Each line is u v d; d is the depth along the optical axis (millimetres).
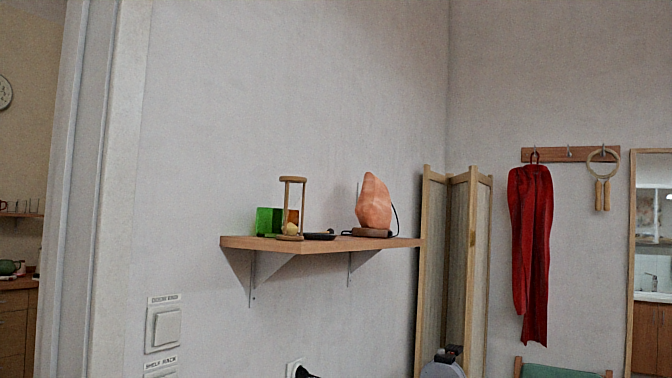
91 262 713
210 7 930
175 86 857
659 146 1944
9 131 3425
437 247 2143
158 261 828
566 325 2062
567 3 2172
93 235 716
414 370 1912
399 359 1878
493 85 2313
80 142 748
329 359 1375
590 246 2043
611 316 1978
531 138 2205
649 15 1998
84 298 710
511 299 2186
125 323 753
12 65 3429
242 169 1026
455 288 2089
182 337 878
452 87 2415
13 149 3454
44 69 3647
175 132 859
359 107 1526
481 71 2348
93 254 716
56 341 732
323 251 940
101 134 726
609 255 2003
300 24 1216
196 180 907
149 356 811
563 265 2090
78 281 720
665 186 1905
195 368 908
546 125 2177
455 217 2135
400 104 1843
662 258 1888
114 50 736
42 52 3628
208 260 938
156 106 820
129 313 775
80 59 763
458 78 2403
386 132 1724
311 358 1287
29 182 3565
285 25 1158
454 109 2400
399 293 1863
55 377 729
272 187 1122
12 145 3446
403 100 1872
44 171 3668
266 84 1095
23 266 3410
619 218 1997
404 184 1892
